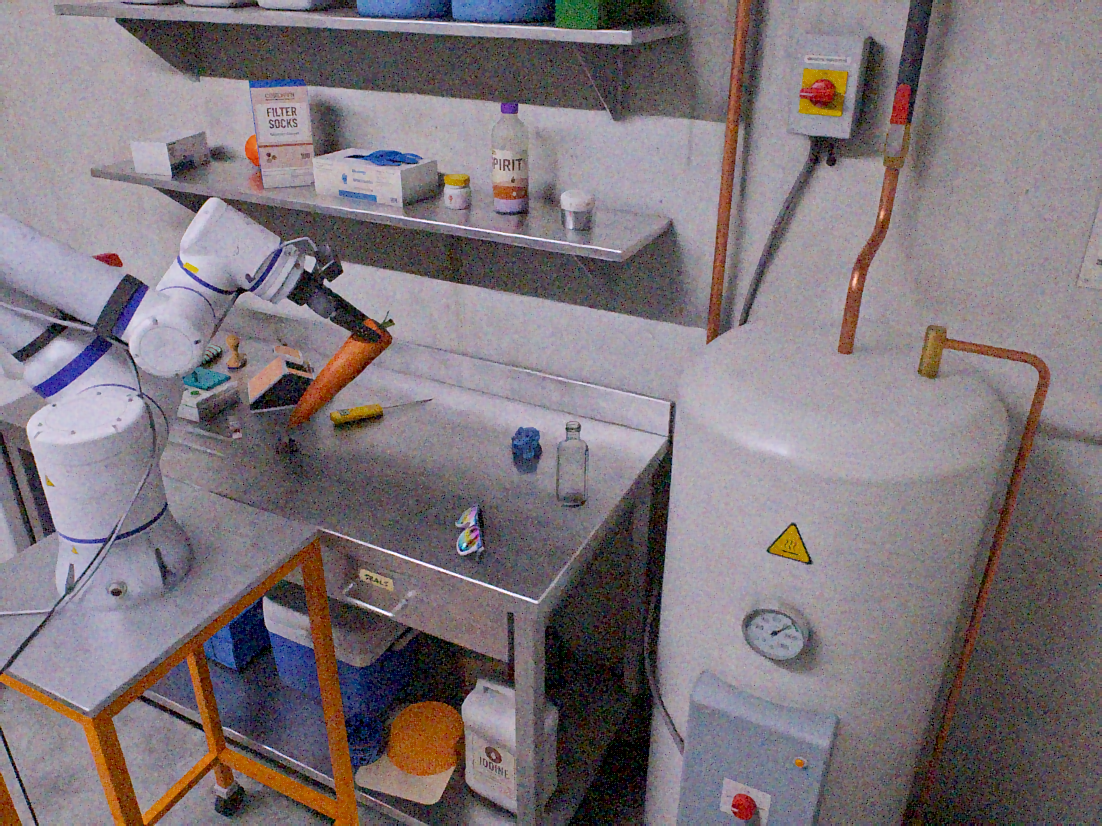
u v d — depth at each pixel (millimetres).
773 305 1633
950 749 1849
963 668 1444
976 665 1742
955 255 1456
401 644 2043
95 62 2164
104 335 1247
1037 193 1366
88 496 1245
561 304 1839
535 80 1665
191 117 2094
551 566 1446
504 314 1915
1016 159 1360
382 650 1996
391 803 1845
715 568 1323
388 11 1504
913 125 1406
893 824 1534
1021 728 1754
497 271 1878
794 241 1567
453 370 2025
